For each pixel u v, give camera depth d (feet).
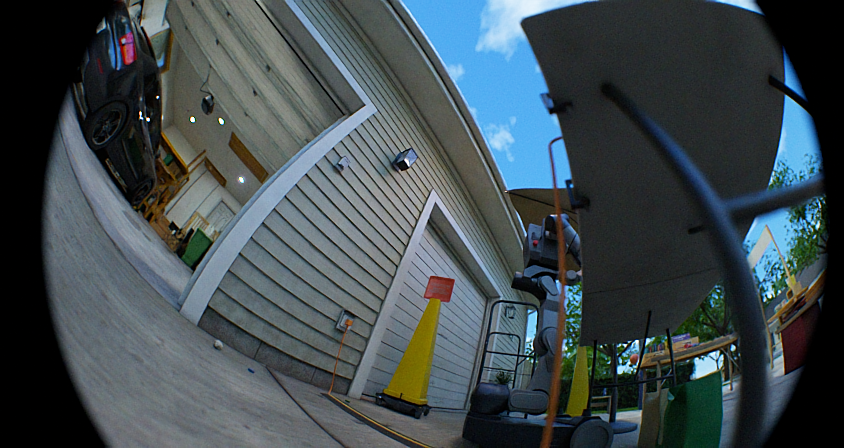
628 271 1.871
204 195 16.821
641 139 0.959
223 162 15.426
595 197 1.414
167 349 0.781
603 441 1.501
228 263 2.693
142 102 2.574
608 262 1.870
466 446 2.235
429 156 8.946
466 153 9.822
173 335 1.080
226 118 10.971
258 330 2.957
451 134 9.281
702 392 0.665
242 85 6.227
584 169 1.289
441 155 9.773
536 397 2.620
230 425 0.656
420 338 5.612
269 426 0.994
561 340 0.762
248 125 8.076
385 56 7.092
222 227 18.976
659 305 2.164
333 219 4.831
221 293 2.557
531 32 0.786
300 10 3.823
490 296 13.317
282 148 8.816
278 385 2.222
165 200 11.347
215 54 4.789
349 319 4.539
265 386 1.856
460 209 10.428
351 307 4.821
